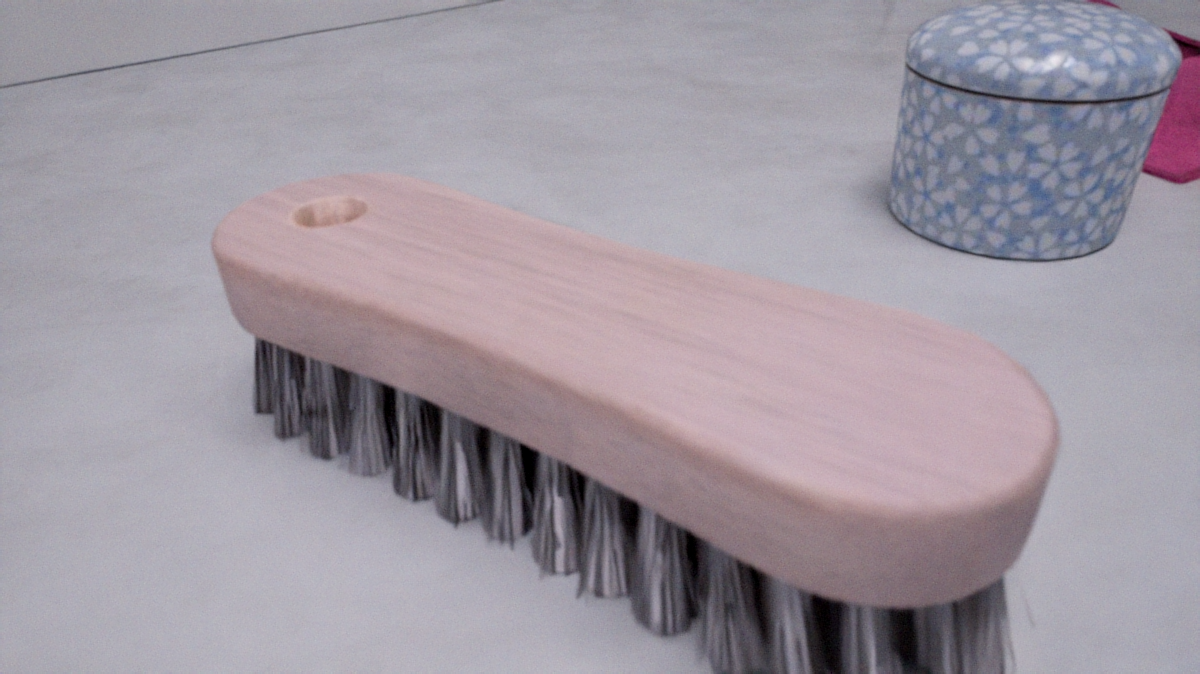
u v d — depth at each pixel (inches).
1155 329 10.19
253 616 6.96
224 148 16.61
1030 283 11.22
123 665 6.60
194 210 14.07
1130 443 8.46
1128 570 7.10
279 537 7.71
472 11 26.79
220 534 7.76
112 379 9.94
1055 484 8.00
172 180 15.25
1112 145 10.79
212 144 16.83
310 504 8.06
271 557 7.50
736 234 12.72
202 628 6.87
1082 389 9.23
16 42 20.64
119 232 13.42
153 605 7.09
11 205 14.48
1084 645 6.50
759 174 14.69
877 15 24.69
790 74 19.81
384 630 6.80
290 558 7.49
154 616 6.99
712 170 14.90
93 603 7.12
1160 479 8.01
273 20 24.02
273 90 19.93
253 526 7.83
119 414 9.35
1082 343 9.99
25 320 11.16
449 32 24.43
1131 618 6.69
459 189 14.51
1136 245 12.04
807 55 21.19
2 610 7.09
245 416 9.26
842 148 15.63
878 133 16.26
